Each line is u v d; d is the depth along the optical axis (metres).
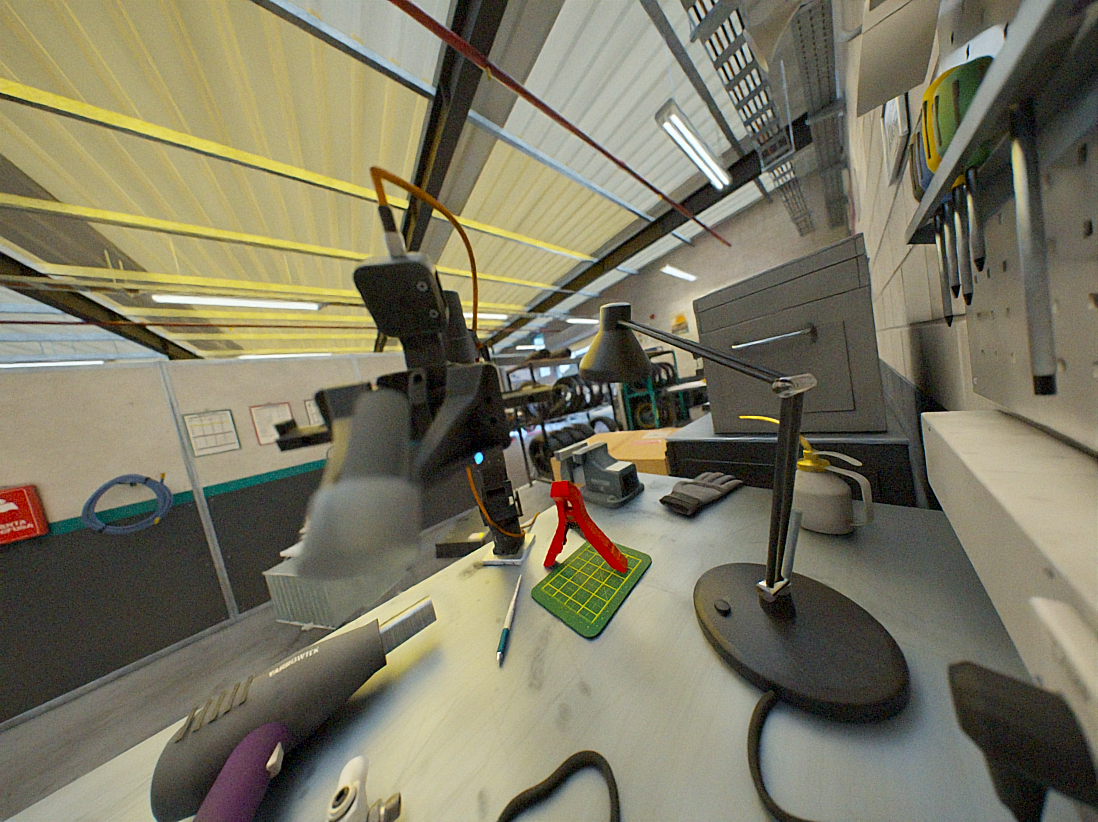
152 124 2.131
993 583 0.199
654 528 0.508
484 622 0.366
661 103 2.809
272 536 2.009
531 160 3.151
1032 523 0.150
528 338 11.446
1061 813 0.150
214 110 2.161
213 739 0.221
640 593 0.361
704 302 0.722
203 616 1.776
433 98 2.221
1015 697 0.109
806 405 0.600
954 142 0.172
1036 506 0.162
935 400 0.635
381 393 0.103
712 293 0.703
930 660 0.228
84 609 1.514
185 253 3.486
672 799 0.182
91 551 1.542
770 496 0.538
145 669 1.591
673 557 0.418
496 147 2.906
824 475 0.406
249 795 0.199
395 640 0.317
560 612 0.353
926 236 0.320
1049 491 0.172
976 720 0.112
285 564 1.638
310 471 2.175
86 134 2.123
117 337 5.002
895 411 1.355
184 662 1.584
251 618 1.882
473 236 4.305
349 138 2.529
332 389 0.136
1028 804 0.111
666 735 0.215
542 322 10.014
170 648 1.683
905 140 0.563
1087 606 0.109
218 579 1.829
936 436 0.303
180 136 2.219
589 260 5.681
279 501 2.048
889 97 0.287
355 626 0.408
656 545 0.456
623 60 2.358
